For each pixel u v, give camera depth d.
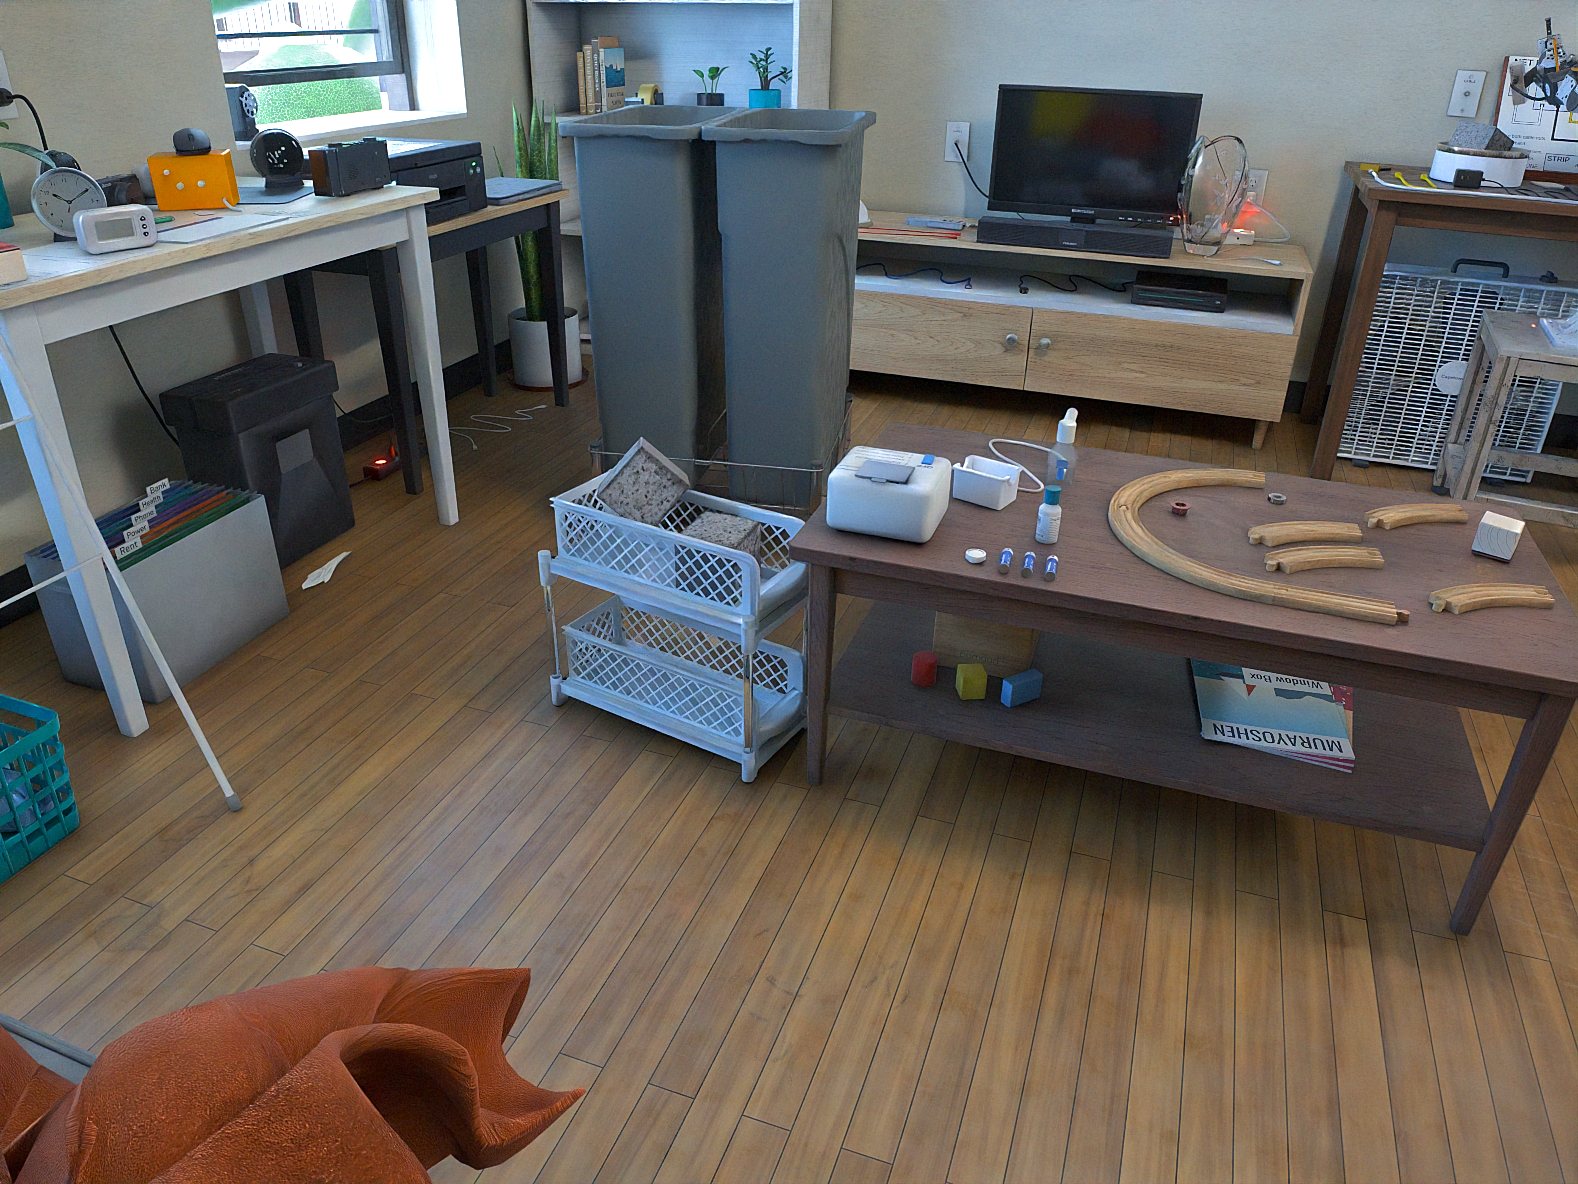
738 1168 1.136
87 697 1.887
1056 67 3.152
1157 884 1.520
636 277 2.182
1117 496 1.641
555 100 3.499
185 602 1.896
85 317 1.575
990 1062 1.258
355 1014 0.656
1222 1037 1.289
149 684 1.853
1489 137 2.567
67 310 1.546
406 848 1.565
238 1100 0.543
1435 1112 1.196
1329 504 1.651
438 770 1.726
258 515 2.033
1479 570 1.460
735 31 3.394
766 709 1.825
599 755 1.768
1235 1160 1.146
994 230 3.010
